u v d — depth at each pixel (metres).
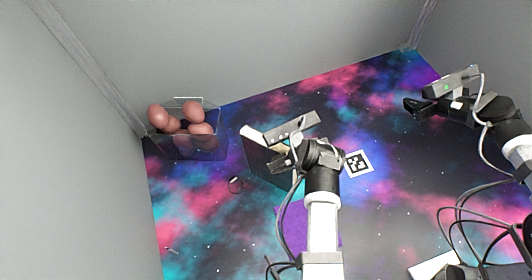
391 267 0.804
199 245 0.870
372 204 0.895
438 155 0.961
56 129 0.560
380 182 0.928
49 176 0.491
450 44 1.031
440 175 0.926
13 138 0.440
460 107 0.644
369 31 1.072
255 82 1.086
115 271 0.592
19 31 0.552
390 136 1.009
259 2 0.828
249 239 0.868
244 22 0.864
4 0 0.539
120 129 0.902
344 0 0.922
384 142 0.999
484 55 0.922
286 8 0.873
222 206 0.926
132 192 0.822
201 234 0.886
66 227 0.489
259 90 1.130
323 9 0.922
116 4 0.704
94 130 0.721
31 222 0.417
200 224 0.902
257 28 0.896
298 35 0.973
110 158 0.756
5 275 0.349
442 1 1.003
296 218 0.883
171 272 0.838
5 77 0.469
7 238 0.369
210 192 0.952
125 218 0.721
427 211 0.873
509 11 0.807
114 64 0.831
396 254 0.819
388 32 1.111
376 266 0.808
